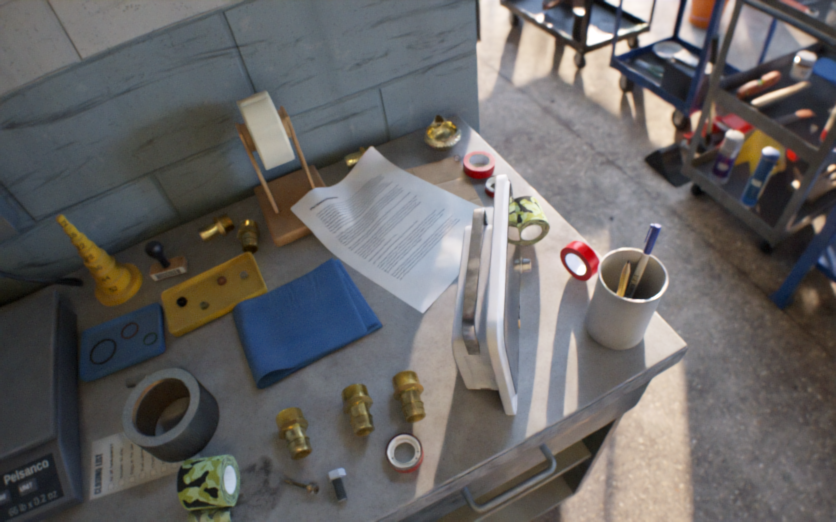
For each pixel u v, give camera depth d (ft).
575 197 6.613
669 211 6.242
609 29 8.630
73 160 2.296
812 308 5.073
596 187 6.683
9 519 1.708
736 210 5.523
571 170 6.961
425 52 2.762
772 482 4.054
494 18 10.271
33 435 1.792
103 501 1.825
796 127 4.755
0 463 1.788
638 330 1.864
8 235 2.225
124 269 2.496
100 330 2.369
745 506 3.974
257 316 2.265
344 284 2.337
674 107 6.954
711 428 4.460
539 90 8.332
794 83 5.240
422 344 2.109
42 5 1.807
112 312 2.456
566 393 1.888
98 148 2.317
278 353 2.141
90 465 1.929
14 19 1.787
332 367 2.094
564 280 2.225
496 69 8.934
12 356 2.061
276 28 2.321
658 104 7.701
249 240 2.525
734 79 5.243
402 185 2.762
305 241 2.597
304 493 1.772
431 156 2.914
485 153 2.771
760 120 4.740
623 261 1.893
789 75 5.349
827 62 5.418
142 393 1.924
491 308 1.480
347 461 1.830
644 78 7.257
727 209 6.136
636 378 1.892
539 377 1.944
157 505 1.797
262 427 1.959
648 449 4.436
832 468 4.014
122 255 2.720
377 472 1.790
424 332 2.146
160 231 2.794
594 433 3.078
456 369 2.014
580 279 2.196
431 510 2.065
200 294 2.441
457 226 2.506
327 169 2.963
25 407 1.880
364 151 2.850
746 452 4.263
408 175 2.810
